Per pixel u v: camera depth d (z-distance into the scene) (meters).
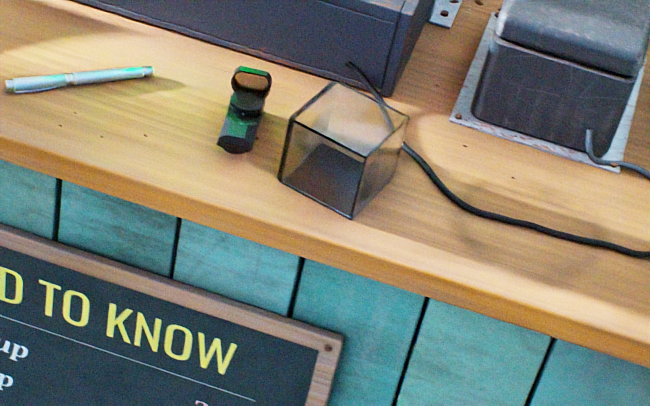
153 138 1.392
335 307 1.428
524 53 1.421
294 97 1.472
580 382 1.401
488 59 1.441
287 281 1.420
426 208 1.384
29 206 1.453
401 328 1.421
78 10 1.517
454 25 1.608
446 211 1.385
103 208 1.429
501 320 1.336
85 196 1.426
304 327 1.441
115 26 1.508
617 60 1.398
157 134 1.397
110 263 1.461
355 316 1.428
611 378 1.387
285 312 1.448
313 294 1.425
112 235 1.449
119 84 1.442
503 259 1.350
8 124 1.373
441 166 1.432
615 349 1.319
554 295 1.327
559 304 1.320
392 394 1.482
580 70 1.416
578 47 1.401
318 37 1.469
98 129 1.389
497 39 1.426
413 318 1.408
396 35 1.442
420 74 1.533
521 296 1.319
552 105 1.450
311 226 1.340
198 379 1.525
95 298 1.491
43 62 1.447
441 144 1.456
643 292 1.349
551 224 1.396
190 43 1.508
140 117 1.411
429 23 1.603
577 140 1.468
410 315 1.407
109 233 1.449
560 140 1.473
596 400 1.411
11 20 1.487
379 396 1.489
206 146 1.396
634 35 1.412
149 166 1.363
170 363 1.522
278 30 1.477
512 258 1.353
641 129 1.528
